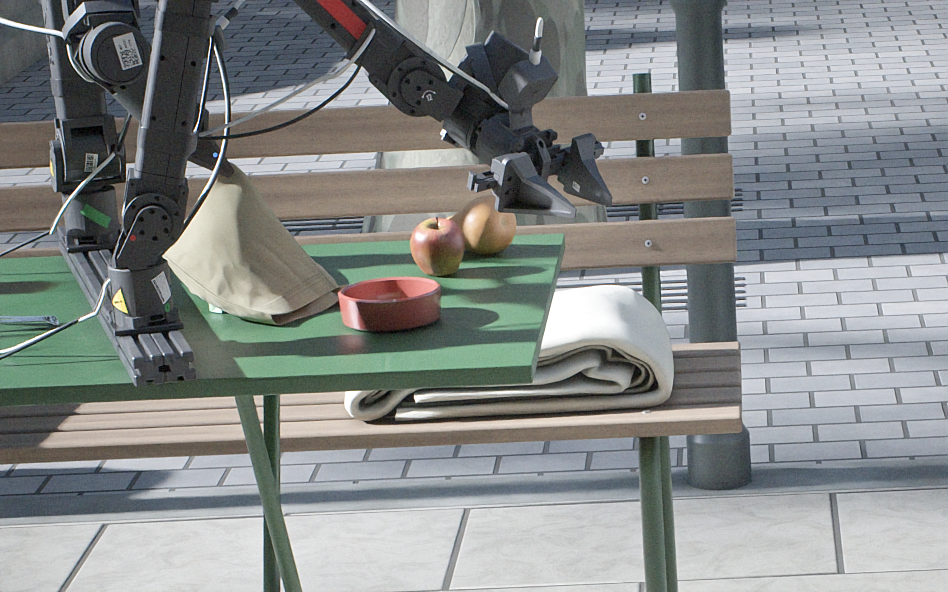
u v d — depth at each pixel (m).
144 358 2.770
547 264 3.187
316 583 4.377
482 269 3.179
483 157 2.846
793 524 4.534
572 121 3.821
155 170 2.805
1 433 3.604
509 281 3.117
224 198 3.025
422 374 2.779
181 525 4.688
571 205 2.771
